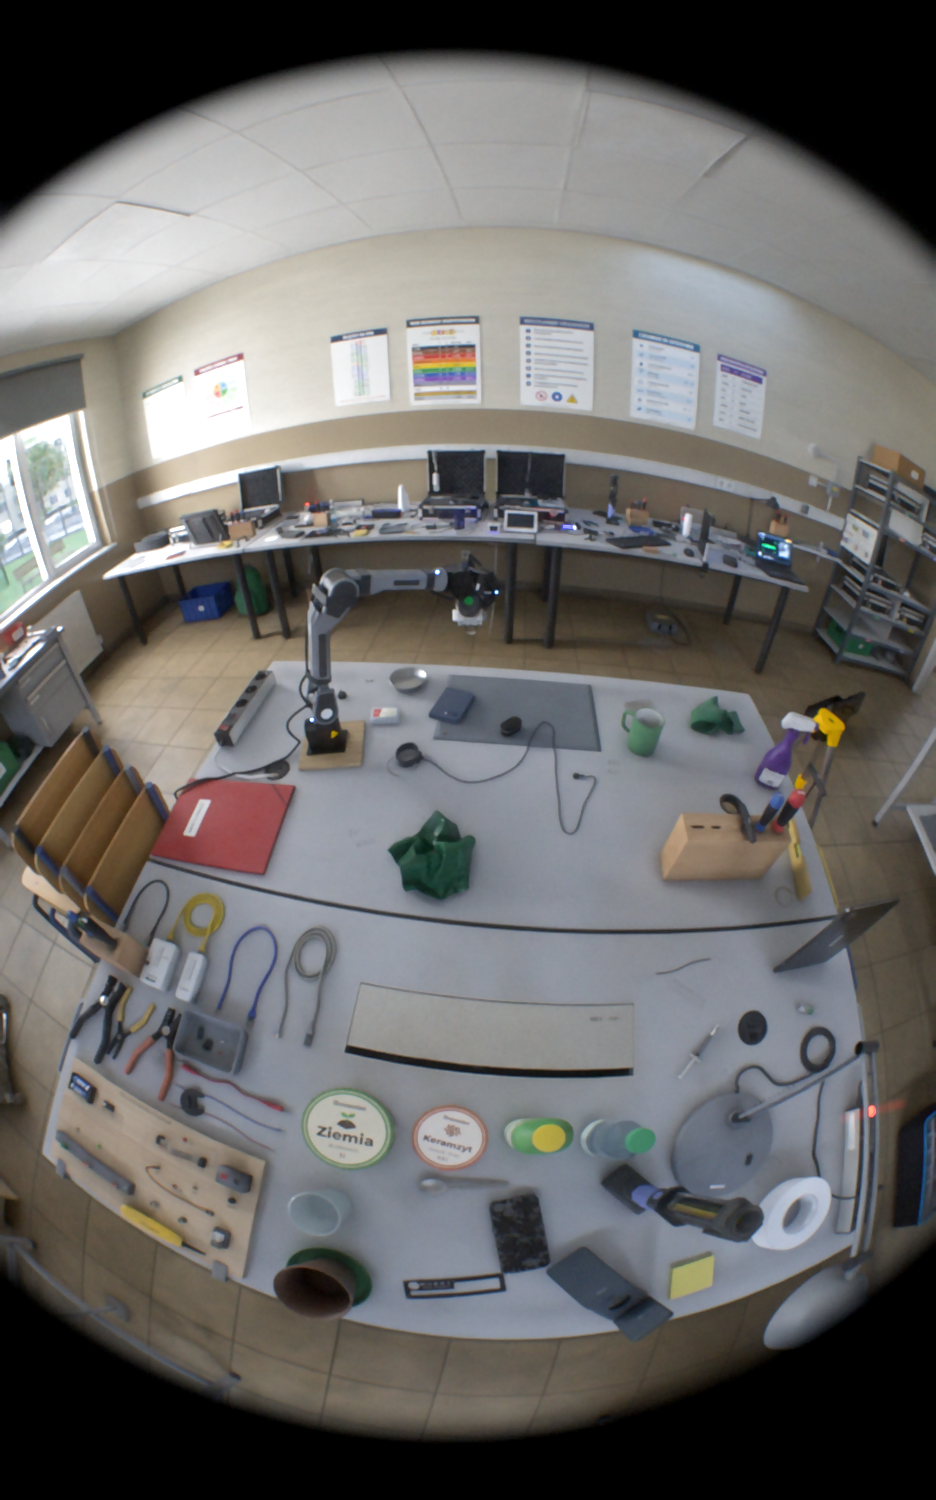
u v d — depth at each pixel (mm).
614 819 942
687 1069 535
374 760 1095
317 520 2640
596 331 1963
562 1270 289
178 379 2308
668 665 2692
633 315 1805
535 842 910
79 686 2227
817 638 3108
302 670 1397
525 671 1349
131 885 883
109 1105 435
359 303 1972
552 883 838
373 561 3467
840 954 620
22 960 1215
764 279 1188
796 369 1663
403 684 1310
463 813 972
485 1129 453
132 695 2682
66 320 1068
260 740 1161
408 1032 637
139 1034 575
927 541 1789
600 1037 610
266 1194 396
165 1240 253
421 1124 461
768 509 2547
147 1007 620
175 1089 511
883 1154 478
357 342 2203
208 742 2280
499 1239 357
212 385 2391
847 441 1880
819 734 1334
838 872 1497
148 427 2594
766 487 2432
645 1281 246
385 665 1394
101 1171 317
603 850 886
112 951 612
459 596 1024
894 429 1566
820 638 3114
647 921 760
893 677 2714
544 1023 639
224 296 1812
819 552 2481
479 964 726
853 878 1455
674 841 789
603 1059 580
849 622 2715
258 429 2701
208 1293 387
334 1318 186
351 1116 458
